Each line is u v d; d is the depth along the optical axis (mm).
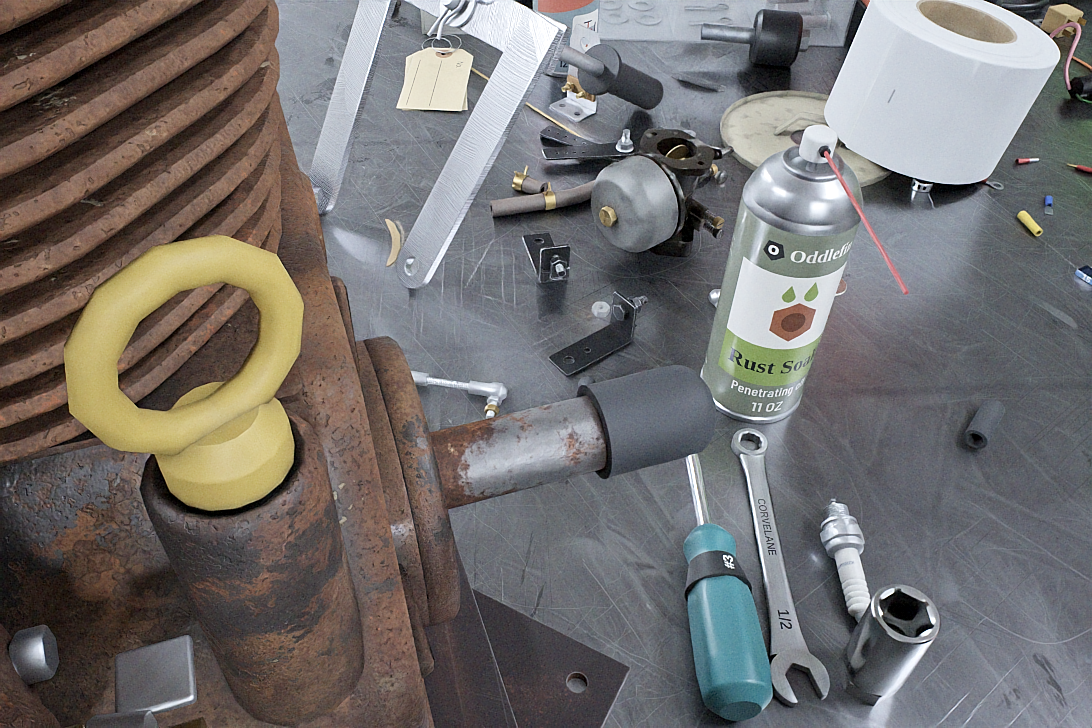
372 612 170
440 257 625
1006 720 431
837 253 474
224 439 119
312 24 944
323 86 850
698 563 458
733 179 759
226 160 149
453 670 398
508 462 280
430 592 250
